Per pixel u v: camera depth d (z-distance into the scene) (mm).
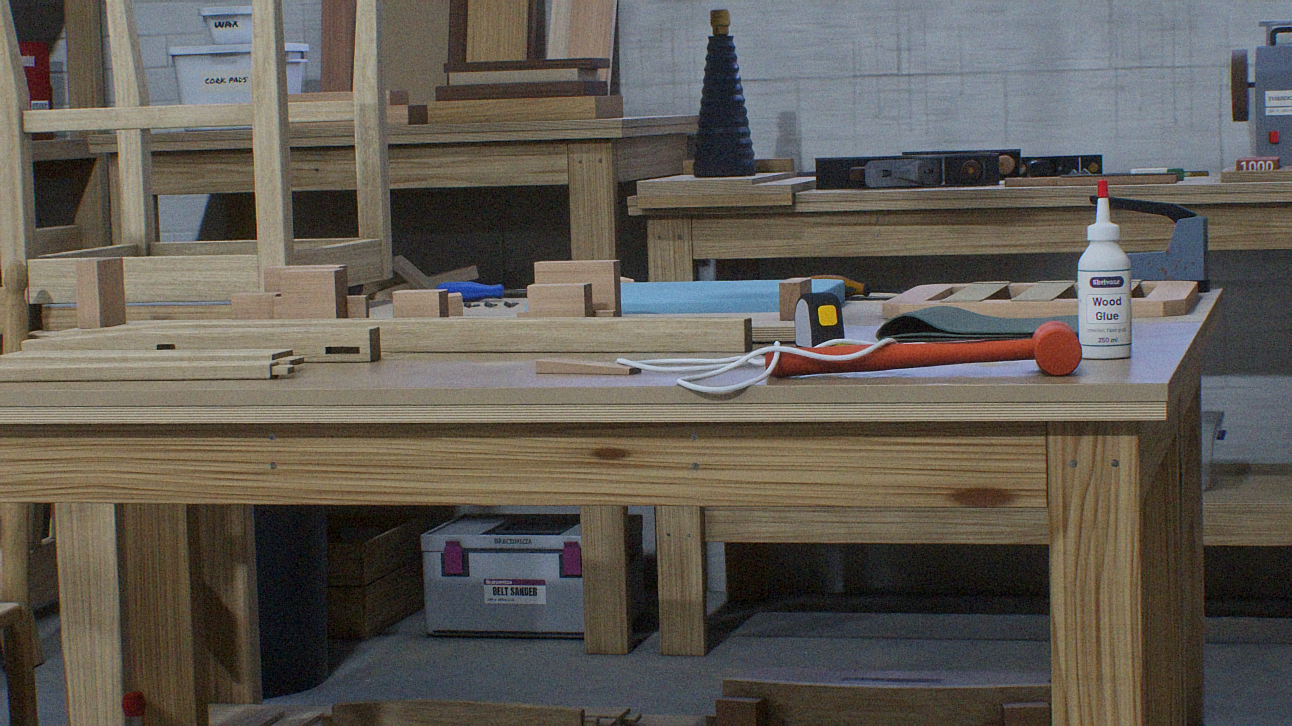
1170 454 3289
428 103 5512
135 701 3512
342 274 3397
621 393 2788
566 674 5347
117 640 3756
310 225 6356
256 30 3655
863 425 2763
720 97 5460
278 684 5217
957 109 5975
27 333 3675
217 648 4213
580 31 6065
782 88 6062
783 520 5453
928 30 5973
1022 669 5256
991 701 3710
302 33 6316
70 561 3761
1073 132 5920
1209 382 5901
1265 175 5135
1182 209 3799
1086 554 2721
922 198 5258
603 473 2833
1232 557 5925
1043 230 5240
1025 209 5244
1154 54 5863
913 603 5976
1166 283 3712
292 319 3314
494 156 5485
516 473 2855
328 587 5764
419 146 5521
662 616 5492
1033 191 5206
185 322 3321
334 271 3371
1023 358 2792
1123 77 5883
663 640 5496
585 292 3302
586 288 3306
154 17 6399
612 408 2794
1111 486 2709
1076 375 2754
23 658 3663
